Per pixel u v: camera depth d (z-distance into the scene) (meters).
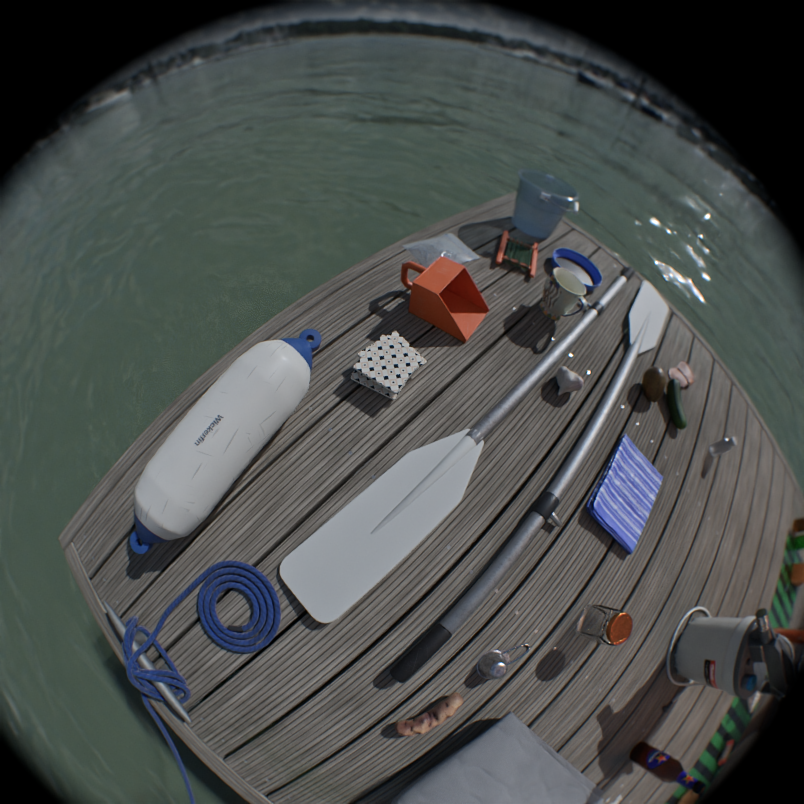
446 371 0.669
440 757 0.439
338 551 0.545
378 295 0.731
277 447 0.617
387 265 0.767
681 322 0.784
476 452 0.593
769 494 0.596
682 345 0.747
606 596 0.531
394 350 0.632
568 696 0.470
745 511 0.578
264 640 0.500
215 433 0.474
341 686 0.488
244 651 0.490
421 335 0.706
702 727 0.389
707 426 0.657
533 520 0.547
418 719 0.444
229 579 0.530
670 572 0.539
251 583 0.532
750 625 0.308
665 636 0.492
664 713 0.427
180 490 0.454
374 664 0.502
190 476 0.460
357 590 0.517
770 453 0.642
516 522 0.580
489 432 0.605
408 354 0.629
